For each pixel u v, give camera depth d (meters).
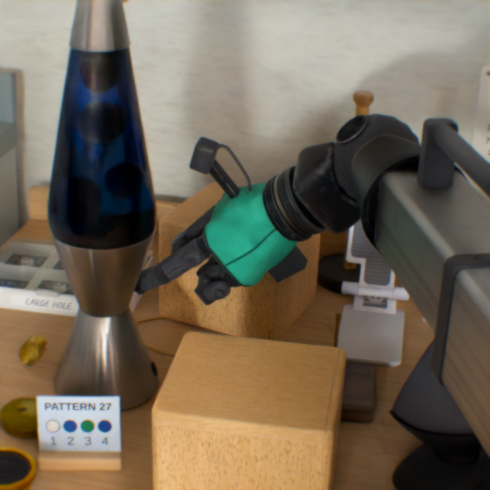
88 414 0.837
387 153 0.774
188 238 0.939
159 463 0.751
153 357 1.009
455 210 0.686
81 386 0.918
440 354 0.612
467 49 1.127
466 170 0.648
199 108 1.224
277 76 1.188
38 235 1.250
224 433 0.731
